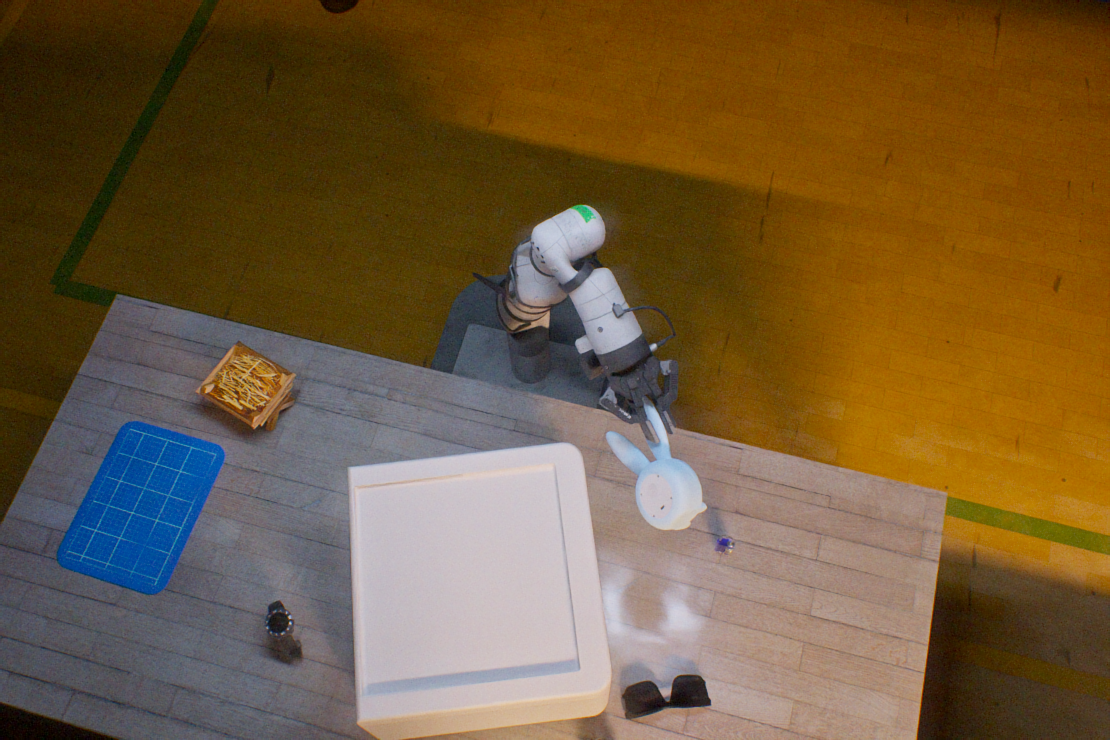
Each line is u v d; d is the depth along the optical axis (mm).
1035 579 2584
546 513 1693
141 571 1926
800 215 3037
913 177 3081
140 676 1850
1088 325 2866
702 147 3146
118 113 3260
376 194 3109
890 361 2838
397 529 1689
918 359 2838
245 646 1866
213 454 2017
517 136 3181
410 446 2015
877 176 3085
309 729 1805
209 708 1824
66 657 1867
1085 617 2543
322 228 3065
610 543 1925
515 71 3285
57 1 3459
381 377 2077
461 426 2029
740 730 1784
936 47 3278
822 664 1826
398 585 1651
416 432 2027
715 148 3143
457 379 2071
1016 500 2668
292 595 1902
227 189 3131
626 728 1791
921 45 3283
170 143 3207
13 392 2872
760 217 3038
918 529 1920
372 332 2919
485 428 2026
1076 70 3226
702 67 3271
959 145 3123
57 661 1865
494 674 1591
